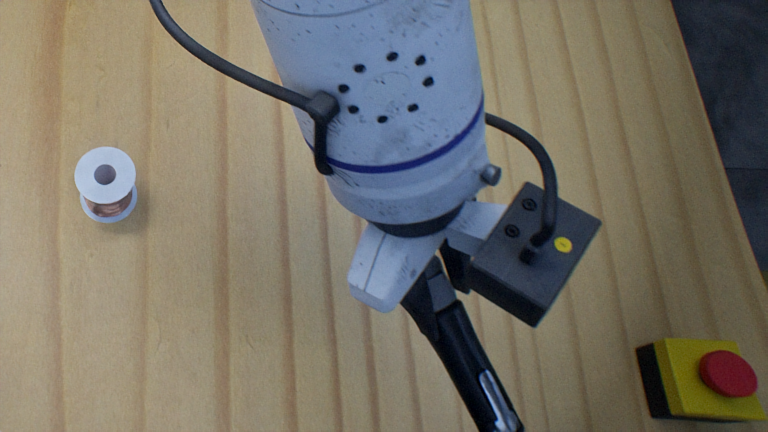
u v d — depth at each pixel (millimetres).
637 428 734
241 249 816
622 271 804
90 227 827
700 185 849
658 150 868
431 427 736
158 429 735
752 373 682
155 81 911
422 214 420
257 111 892
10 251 815
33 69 918
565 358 764
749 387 676
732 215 832
